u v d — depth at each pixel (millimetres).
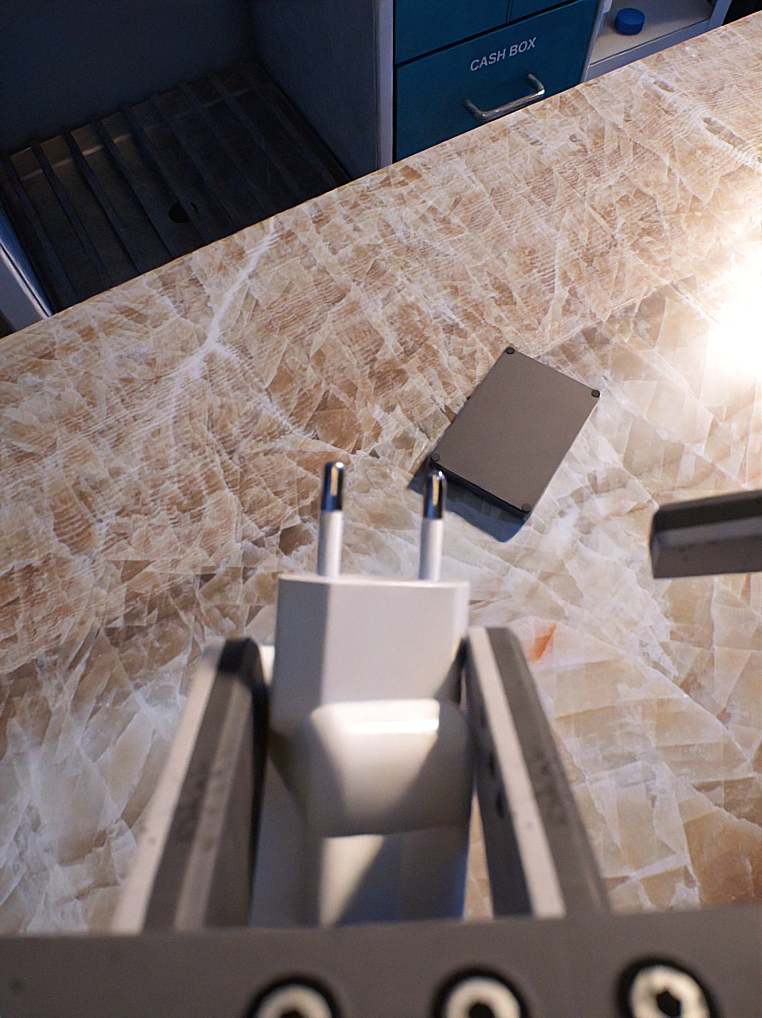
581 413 550
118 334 597
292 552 517
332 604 111
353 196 657
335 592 111
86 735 467
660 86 715
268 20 911
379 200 654
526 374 565
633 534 519
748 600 498
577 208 648
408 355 584
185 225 942
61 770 458
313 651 111
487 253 627
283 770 117
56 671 484
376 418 561
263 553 517
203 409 566
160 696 477
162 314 605
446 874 111
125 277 908
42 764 460
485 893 427
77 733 468
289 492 536
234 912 93
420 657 118
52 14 841
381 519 526
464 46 753
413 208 650
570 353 584
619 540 518
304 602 112
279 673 113
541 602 500
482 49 768
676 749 459
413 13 689
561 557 513
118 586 508
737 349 584
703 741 461
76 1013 56
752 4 1179
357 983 58
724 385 570
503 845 93
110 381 578
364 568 511
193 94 981
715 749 458
